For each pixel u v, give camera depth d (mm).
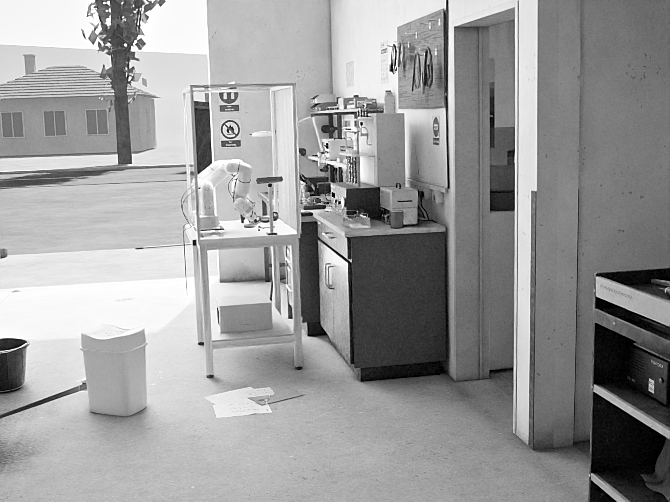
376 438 4074
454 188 4744
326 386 4885
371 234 4804
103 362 4439
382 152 5254
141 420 4402
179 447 4024
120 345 4392
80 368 5368
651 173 3831
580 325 3872
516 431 4062
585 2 3649
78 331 6330
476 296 4856
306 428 4231
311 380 5005
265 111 7941
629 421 2085
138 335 4482
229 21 7755
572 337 3828
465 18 4412
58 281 8374
